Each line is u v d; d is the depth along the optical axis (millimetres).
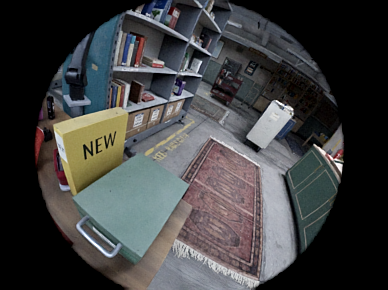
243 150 2618
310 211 1387
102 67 745
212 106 4222
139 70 992
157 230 208
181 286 733
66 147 179
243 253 1050
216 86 5594
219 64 7188
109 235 187
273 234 1319
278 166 2714
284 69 5858
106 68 738
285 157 3337
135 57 914
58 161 281
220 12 1679
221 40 6575
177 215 341
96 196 209
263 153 2915
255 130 2621
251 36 5967
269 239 1252
